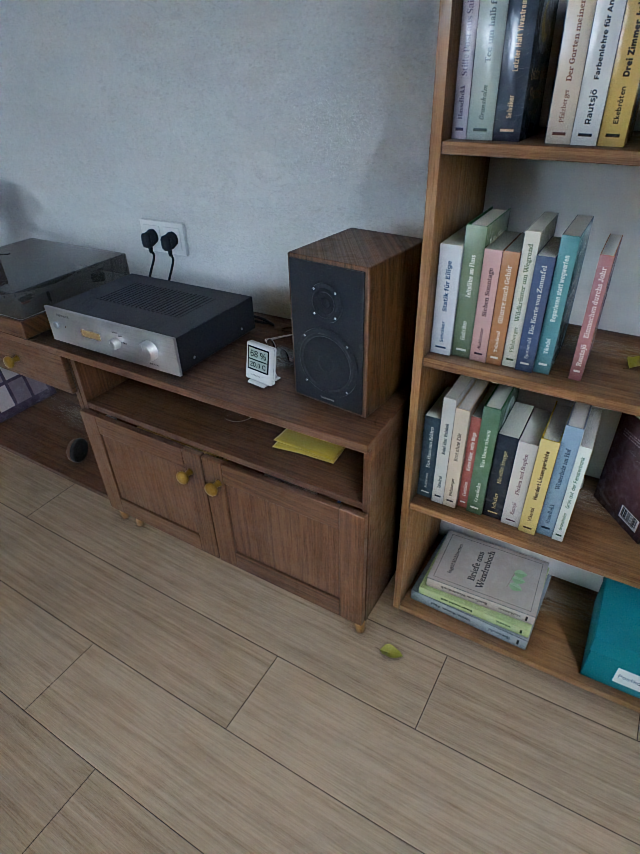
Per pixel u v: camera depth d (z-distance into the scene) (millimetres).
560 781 988
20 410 1919
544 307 769
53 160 1477
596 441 1072
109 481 1438
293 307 915
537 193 903
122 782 1007
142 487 1372
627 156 607
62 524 1601
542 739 1053
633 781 981
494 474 969
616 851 891
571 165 857
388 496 1073
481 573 1215
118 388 1378
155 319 1116
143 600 1364
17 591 1394
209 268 1383
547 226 760
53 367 1289
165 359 1068
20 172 1575
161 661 1220
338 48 956
